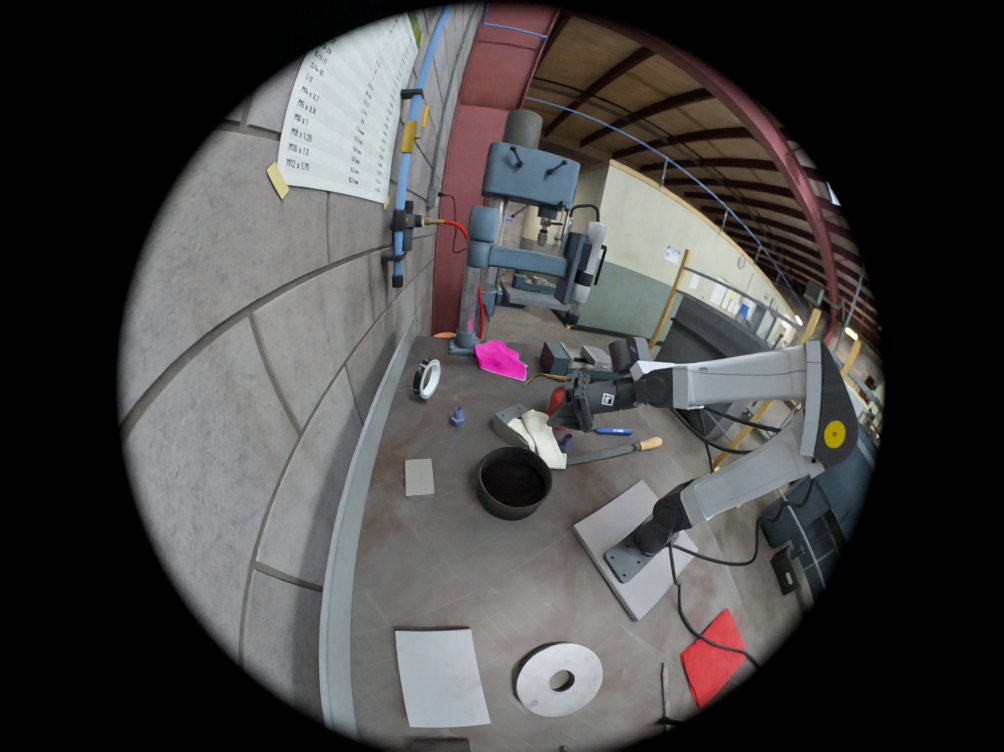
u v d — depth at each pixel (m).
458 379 0.676
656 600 0.235
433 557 0.298
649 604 0.232
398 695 0.105
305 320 0.270
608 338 3.699
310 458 0.293
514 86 0.849
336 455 0.388
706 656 0.114
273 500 0.189
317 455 0.316
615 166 2.074
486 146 1.217
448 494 0.396
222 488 0.108
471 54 0.560
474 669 0.153
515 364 0.768
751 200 2.912
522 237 6.497
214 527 0.082
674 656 0.143
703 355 1.949
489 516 0.374
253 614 0.075
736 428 2.217
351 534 0.265
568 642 0.203
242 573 0.093
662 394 0.281
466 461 0.461
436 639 0.182
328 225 0.270
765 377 0.151
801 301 4.832
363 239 0.416
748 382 0.172
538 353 0.883
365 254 0.453
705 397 0.228
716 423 1.710
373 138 0.274
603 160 4.989
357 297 0.453
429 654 0.161
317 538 0.268
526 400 0.648
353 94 0.135
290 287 0.222
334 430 0.386
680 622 0.197
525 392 0.676
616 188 2.300
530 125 0.614
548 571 0.303
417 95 0.273
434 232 1.455
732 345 1.568
